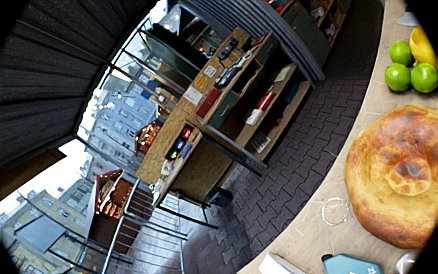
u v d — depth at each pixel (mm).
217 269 1234
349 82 1069
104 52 1159
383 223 92
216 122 1261
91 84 1282
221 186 2072
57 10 369
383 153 137
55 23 412
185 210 2667
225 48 1501
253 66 1345
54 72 660
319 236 184
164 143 1700
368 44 927
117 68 1328
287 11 1126
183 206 2844
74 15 505
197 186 1973
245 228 1325
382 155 138
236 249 1238
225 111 1254
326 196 215
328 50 1379
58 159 953
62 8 384
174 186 1887
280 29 1197
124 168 1662
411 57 108
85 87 1207
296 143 1389
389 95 164
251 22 1344
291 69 1358
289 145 1461
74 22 557
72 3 422
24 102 464
